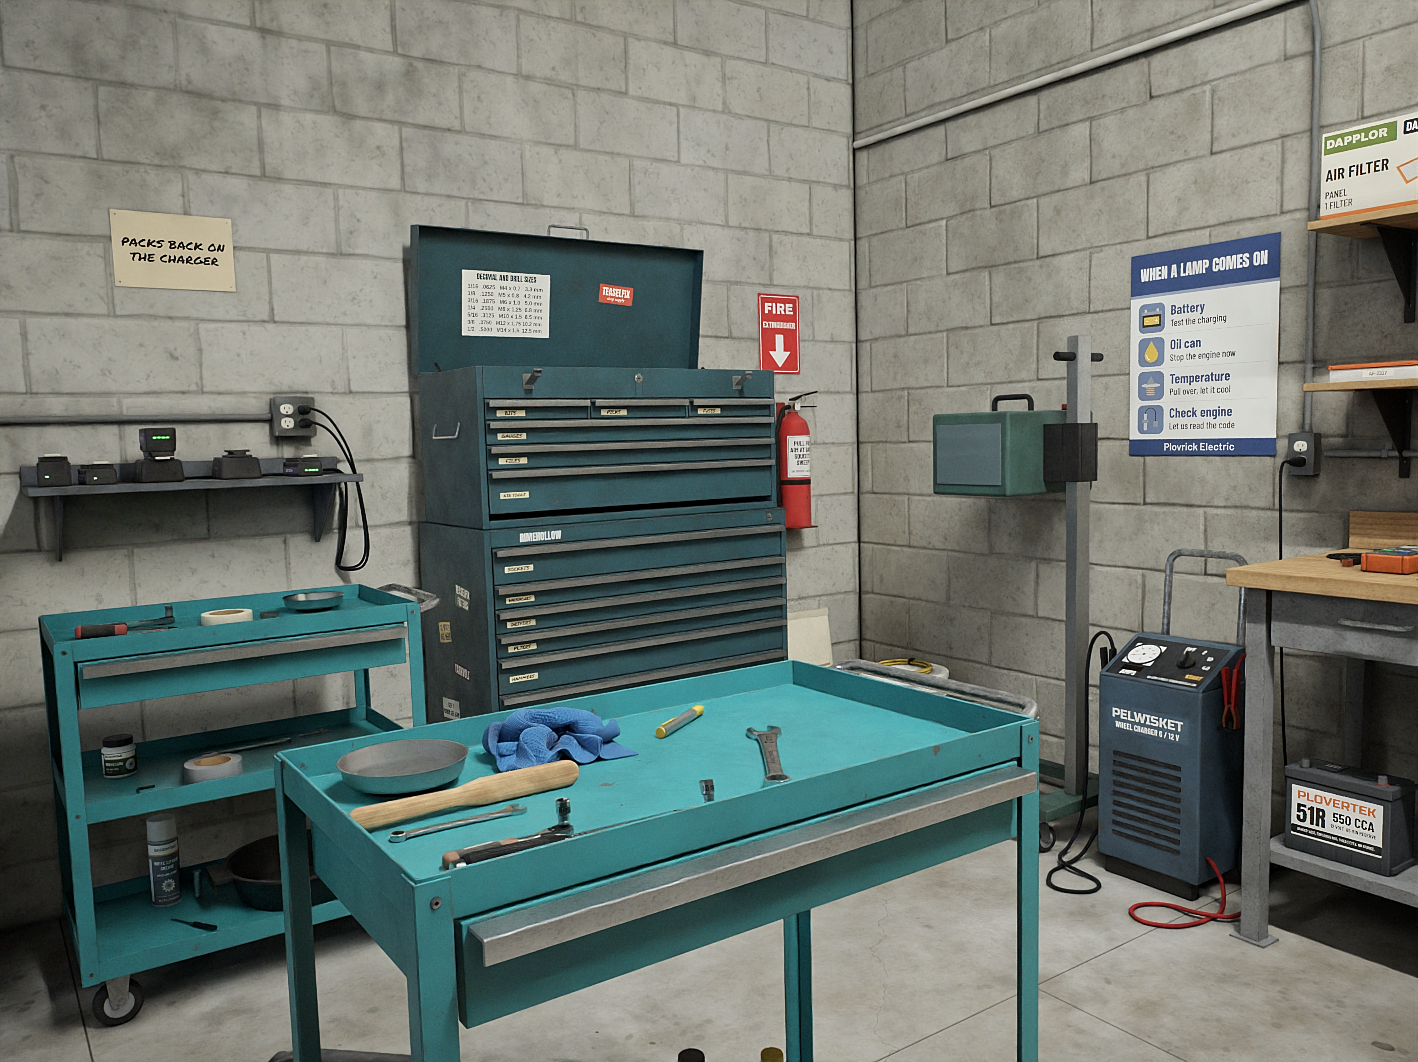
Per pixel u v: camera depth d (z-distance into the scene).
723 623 3.422
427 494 3.302
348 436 3.265
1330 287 2.889
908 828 1.193
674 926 1.063
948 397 4.016
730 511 3.447
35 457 2.812
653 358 3.816
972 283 3.881
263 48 3.061
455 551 3.119
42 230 2.789
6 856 2.832
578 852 0.999
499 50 3.457
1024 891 1.367
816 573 4.354
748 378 3.454
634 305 3.730
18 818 2.842
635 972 2.536
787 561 4.265
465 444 3.029
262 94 3.067
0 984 2.561
